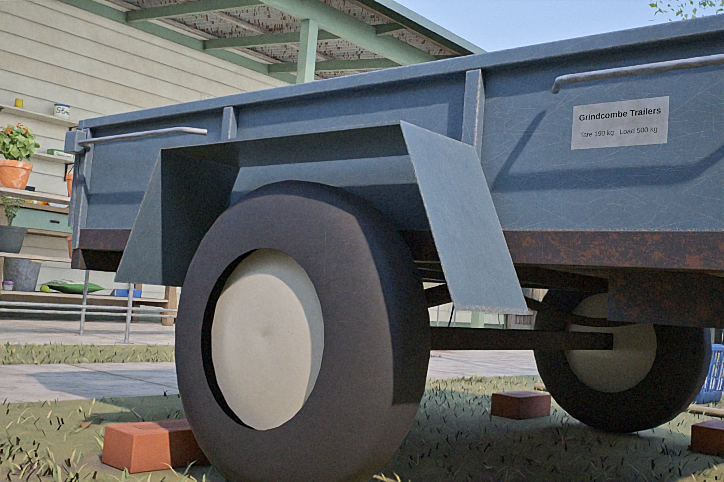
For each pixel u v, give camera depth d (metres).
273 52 7.868
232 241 1.432
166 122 1.955
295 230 1.330
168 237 1.665
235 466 1.364
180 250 1.702
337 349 1.241
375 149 1.390
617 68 1.134
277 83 8.354
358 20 5.983
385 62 7.176
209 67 7.671
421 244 1.390
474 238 1.197
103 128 2.142
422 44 6.733
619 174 1.186
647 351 2.422
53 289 6.200
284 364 1.327
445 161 1.229
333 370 1.242
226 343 1.439
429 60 6.691
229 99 1.770
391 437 1.245
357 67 7.395
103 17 6.789
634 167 1.172
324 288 1.273
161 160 1.573
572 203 1.230
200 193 1.674
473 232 1.202
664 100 1.153
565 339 2.214
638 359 2.434
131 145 2.045
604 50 1.203
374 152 1.420
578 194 1.225
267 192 1.412
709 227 1.093
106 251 2.230
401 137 1.271
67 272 6.562
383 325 1.213
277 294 1.359
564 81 1.187
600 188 1.203
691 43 1.137
